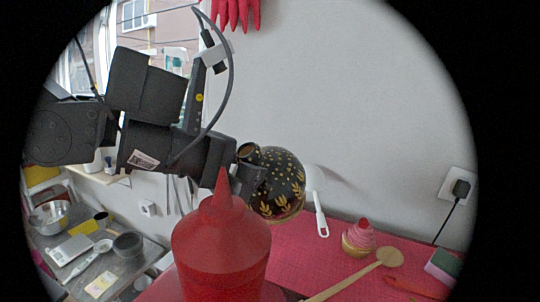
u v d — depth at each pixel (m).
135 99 0.171
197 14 0.178
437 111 0.368
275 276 0.334
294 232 0.438
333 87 0.444
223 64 0.214
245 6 0.401
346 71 0.419
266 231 0.156
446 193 0.412
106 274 0.849
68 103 0.144
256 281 0.148
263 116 0.544
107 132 0.227
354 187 0.516
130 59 0.155
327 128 0.487
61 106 0.142
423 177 0.432
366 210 0.526
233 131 0.602
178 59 0.599
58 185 1.363
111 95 0.161
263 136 0.567
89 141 0.165
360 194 0.516
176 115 0.203
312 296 0.303
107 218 1.088
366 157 0.474
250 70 0.507
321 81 0.449
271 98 0.515
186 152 0.197
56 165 0.159
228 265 0.126
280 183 0.274
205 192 0.758
